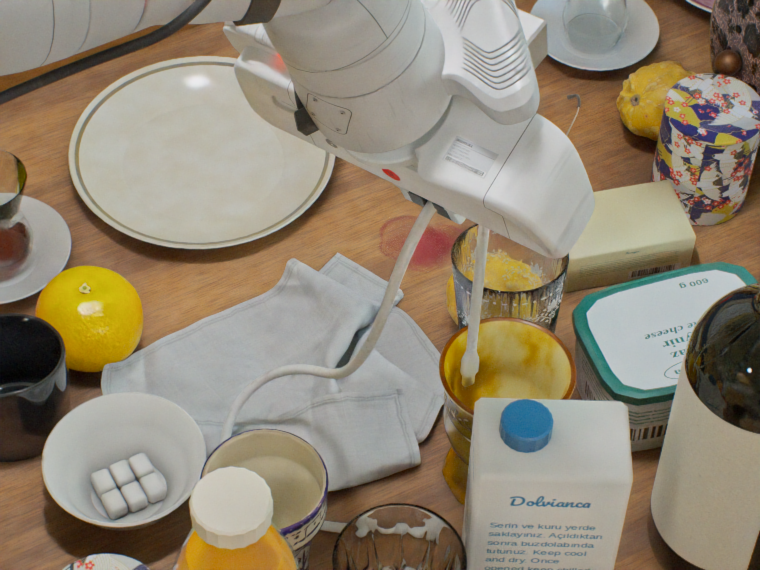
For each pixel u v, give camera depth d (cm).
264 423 135.8
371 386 135.9
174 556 129.1
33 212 147.0
